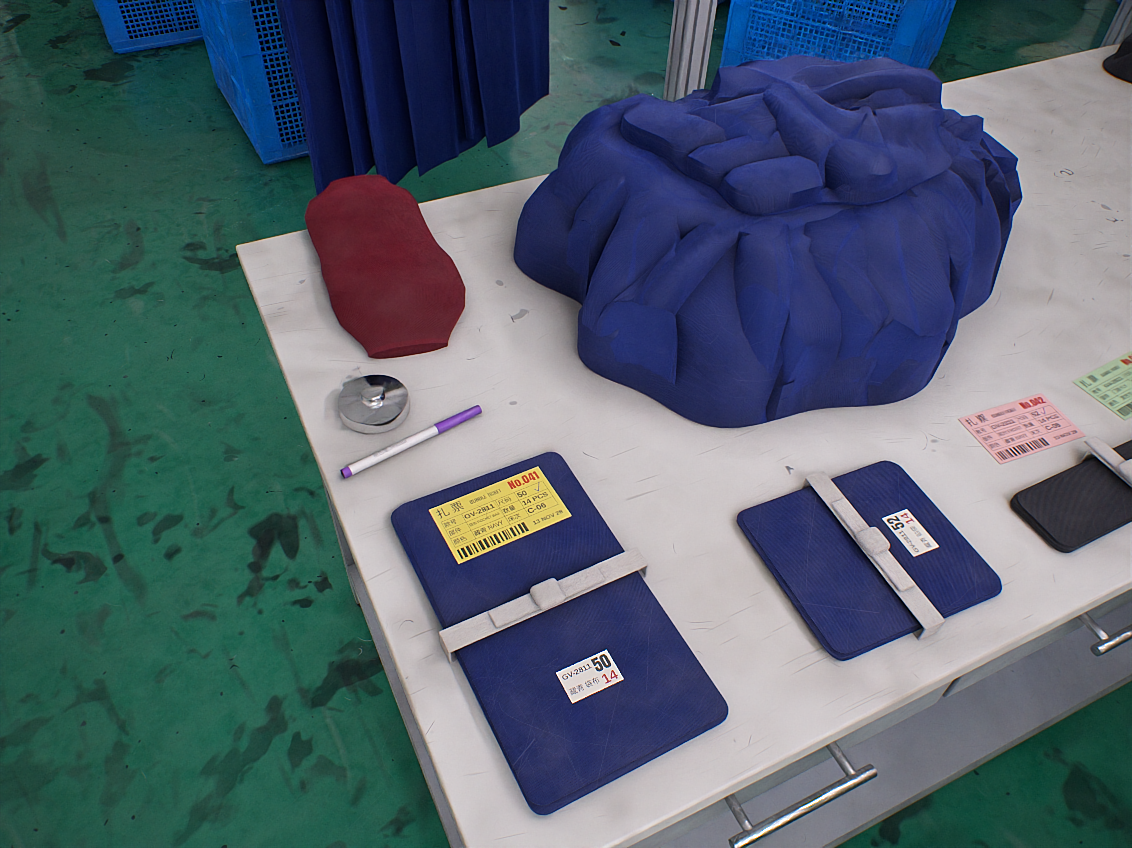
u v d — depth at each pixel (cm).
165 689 148.0
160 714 145.0
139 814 134.4
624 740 65.4
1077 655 140.7
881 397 90.8
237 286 219.6
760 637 73.1
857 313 82.8
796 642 72.9
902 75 97.4
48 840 131.4
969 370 96.1
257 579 163.0
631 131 91.5
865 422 90.2
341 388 90.7
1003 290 105.9
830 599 74.4
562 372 93.5
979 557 77.8
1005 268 108.9
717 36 326.9
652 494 82.9
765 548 77.7
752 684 70.2
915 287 84.9
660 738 65.6
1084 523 80.9
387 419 85.9
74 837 131.8
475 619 71.1
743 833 74.5
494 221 111.6
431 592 73.5
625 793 64.1
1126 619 145.5
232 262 226.0
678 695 68.0
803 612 73.7
